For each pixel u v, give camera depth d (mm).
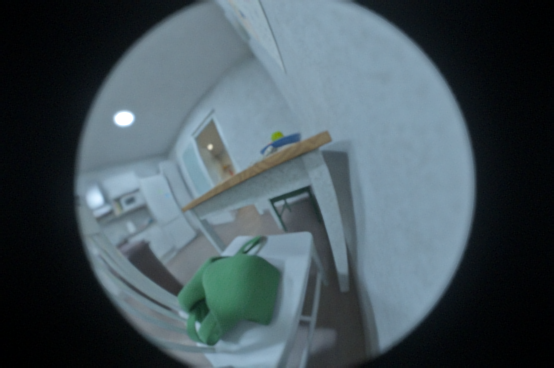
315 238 811
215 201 336
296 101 454
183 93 1100
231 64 1055
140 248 418
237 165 1701
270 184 253
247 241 439
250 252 364
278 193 255
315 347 135
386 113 50
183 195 2176
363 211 185
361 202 186
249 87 1214
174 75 706
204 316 120
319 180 206
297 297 152
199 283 164
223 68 1067
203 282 163
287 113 1236
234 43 699
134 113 688
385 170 82
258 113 1334
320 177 203
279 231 1152
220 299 116
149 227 1223
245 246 412
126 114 568
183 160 2069
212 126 2651
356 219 251
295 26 55
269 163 199
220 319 86
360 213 207
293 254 279
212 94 1385
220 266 195
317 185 210
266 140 1444
